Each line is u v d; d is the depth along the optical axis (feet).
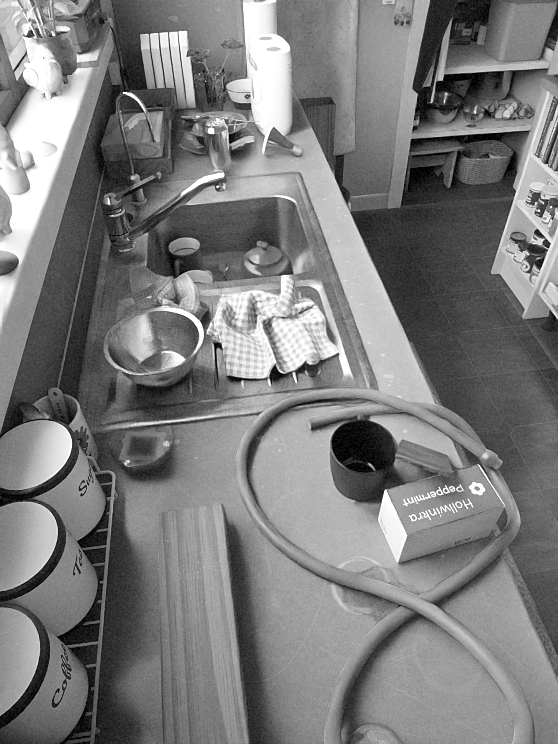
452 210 10.004
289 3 7.535
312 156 4.844
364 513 2.354
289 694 1.870
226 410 2.769
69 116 3.493
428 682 1.882
